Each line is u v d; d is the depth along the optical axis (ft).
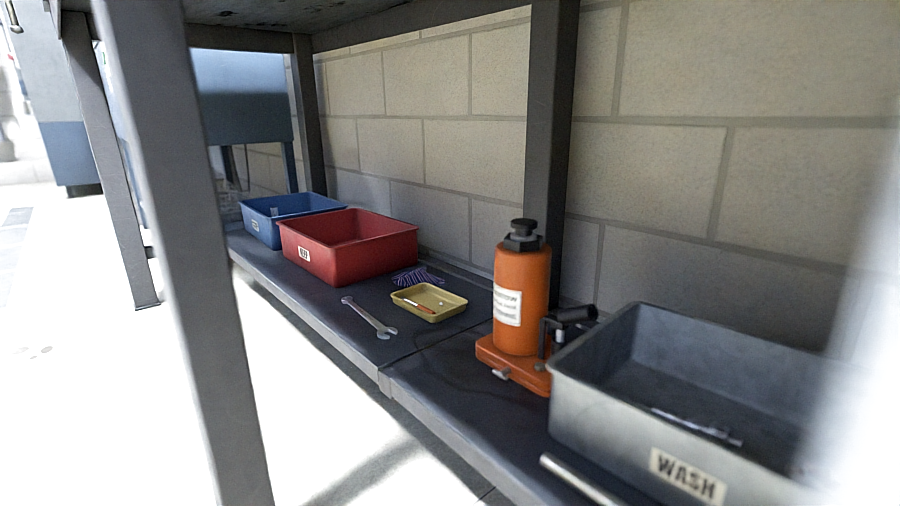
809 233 2.085
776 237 2.189
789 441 1.857
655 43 2.419
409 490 2.465
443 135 3.954
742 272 2.338
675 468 1.507
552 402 1.848
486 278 3.730
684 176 2.454
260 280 3.939
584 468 1.745
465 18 3.304
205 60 5.103
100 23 1.325
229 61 5.262
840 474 0.195
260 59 5.475
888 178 1.844
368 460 2.678
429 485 2.495
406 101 4.265
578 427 1.776
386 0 3.676
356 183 5.415
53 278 5.705
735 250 2.344
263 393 3.326
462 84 3.630
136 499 2.443
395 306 3.187
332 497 2.430
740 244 2.318
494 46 3.283
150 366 3.705
